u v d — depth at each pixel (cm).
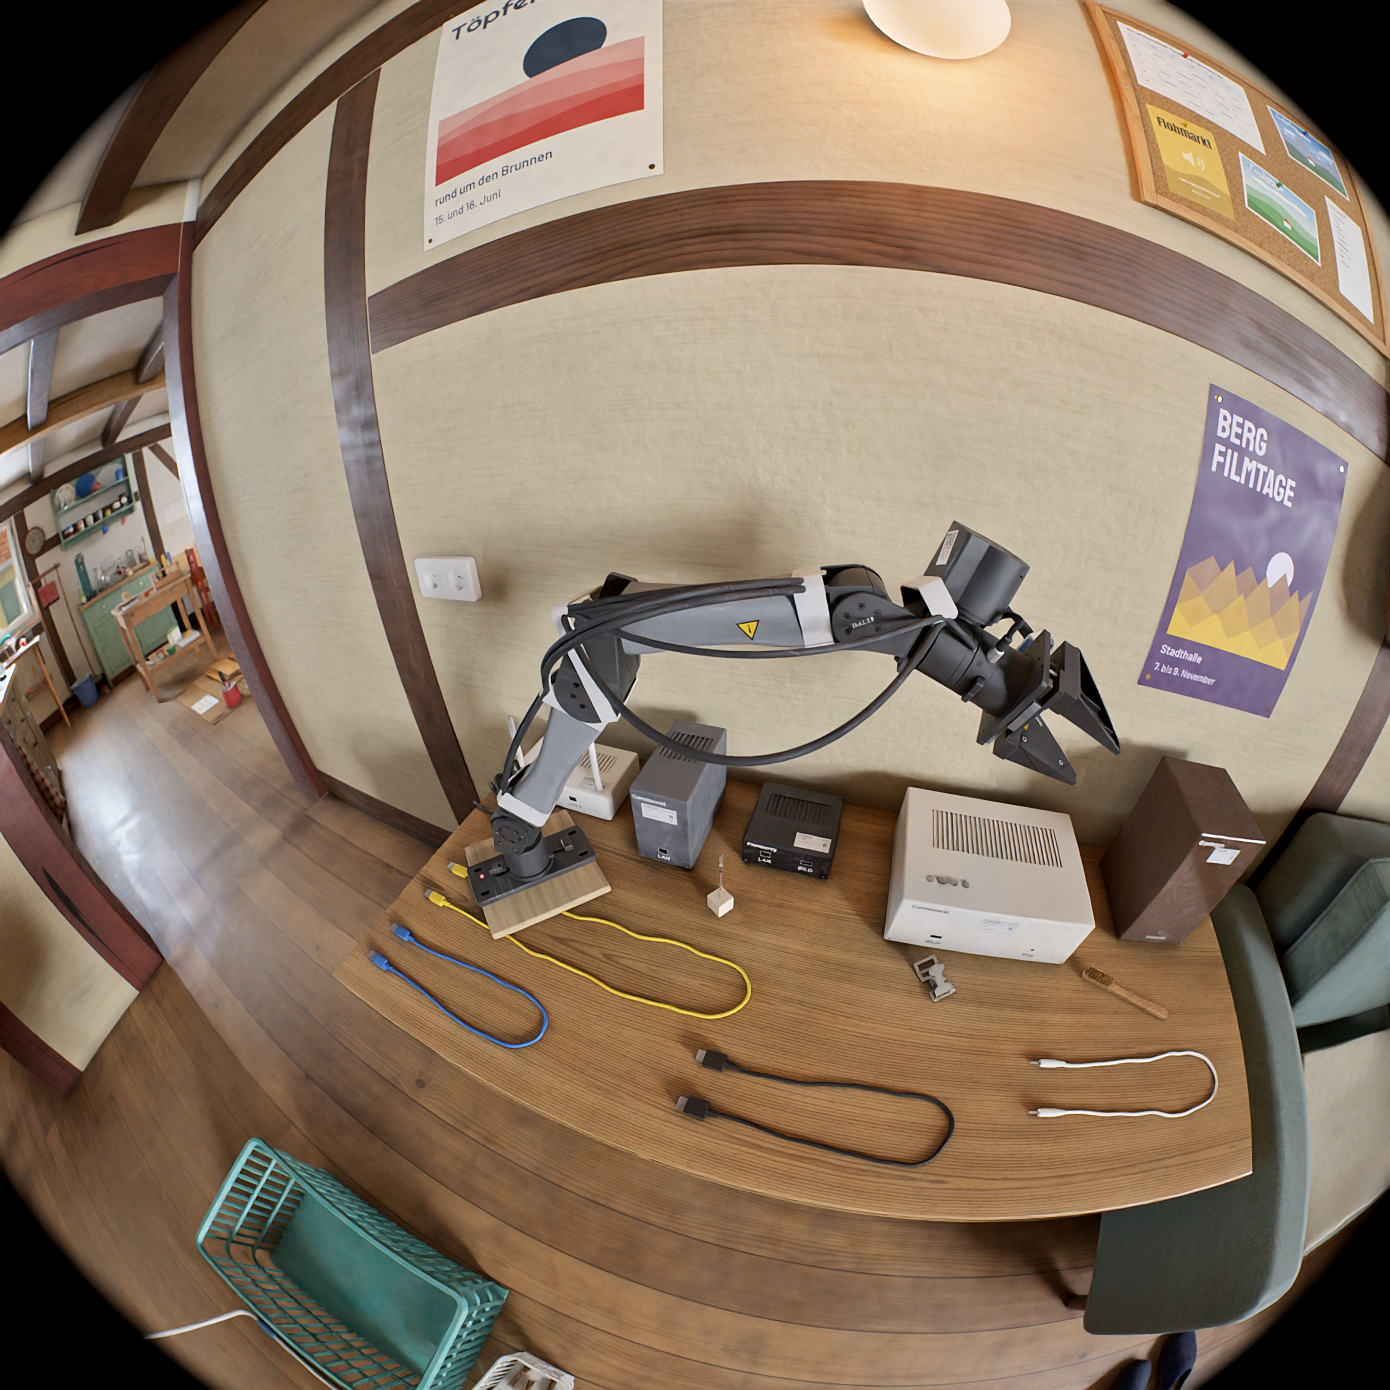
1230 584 41.4
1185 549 42.7
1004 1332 31.2
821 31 20.9
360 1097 79.7
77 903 61.9
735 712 80.2
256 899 122.9
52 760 144.3
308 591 105.0
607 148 38.1
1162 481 40.4
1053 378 40.3
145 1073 57.5
